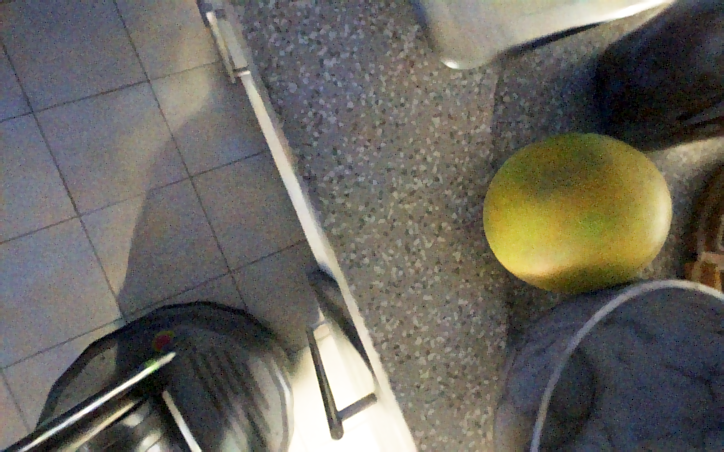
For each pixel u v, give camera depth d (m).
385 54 0.175
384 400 0.237
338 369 1.060
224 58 0.460
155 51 0.986
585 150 0.128
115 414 0.608
